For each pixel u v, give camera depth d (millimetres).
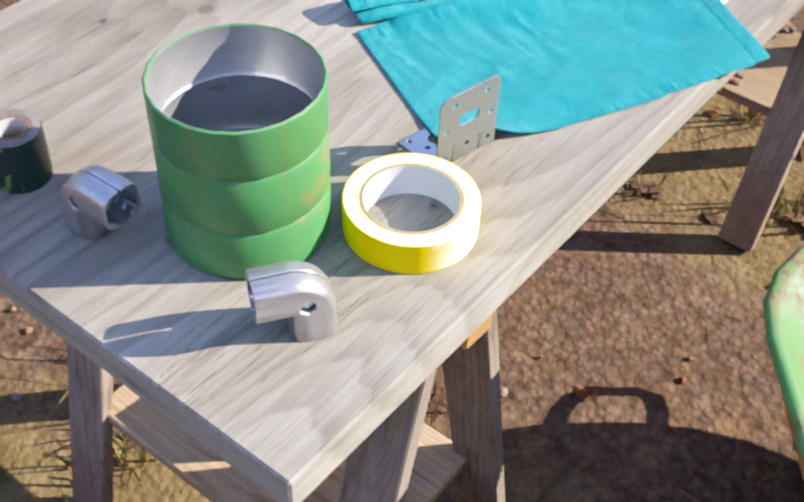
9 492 1571
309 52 808
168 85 819
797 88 1764
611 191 960
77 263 846
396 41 1055
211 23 1071
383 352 794
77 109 974
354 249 859
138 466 1609
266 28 819
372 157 941
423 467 1316
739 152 2140
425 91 1003
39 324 1788
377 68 1029
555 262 1919
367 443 1042
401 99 997
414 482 1301
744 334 1818
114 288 829
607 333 1811
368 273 847
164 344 793
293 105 861
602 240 1961
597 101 1000
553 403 1709
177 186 786
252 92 865
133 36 1052
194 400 760
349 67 1028
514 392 1722
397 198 907
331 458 750
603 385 1736
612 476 1621
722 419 1698
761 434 1681
